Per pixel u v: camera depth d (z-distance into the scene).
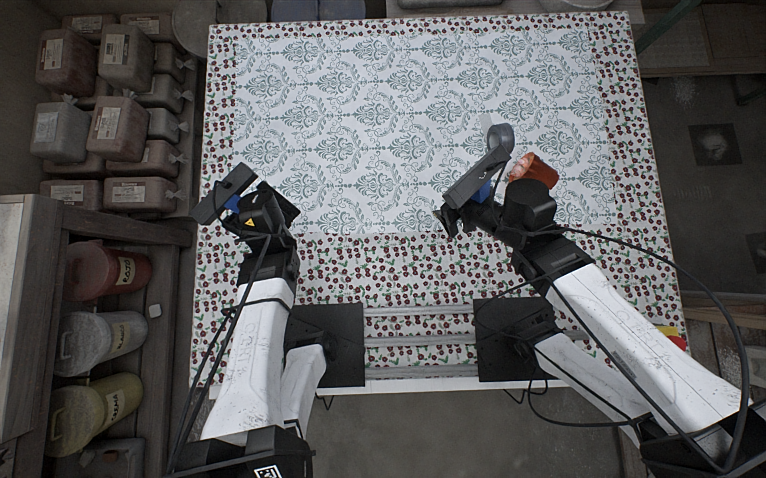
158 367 1.417
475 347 0.692
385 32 0.816
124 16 1.545
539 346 0.510
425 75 0.795
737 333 0.262
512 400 1.529
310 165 0.759
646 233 0.731
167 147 1.478
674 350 0.295
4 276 0.858
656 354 0.295
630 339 0.310
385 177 0.753
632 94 0.786
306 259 0.724
